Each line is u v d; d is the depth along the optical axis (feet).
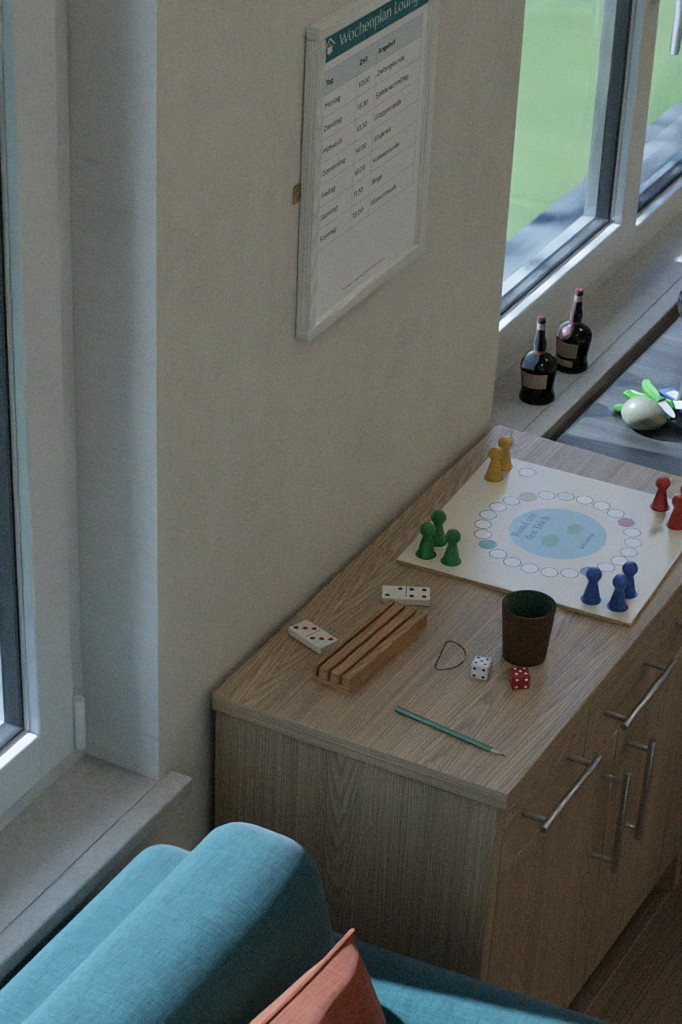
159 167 8.978
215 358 9.862
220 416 10.065
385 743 10.442
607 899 12.449
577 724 10.940
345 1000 9.046
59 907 9.880
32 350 9.193
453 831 10.469
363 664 10.775
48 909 9.860
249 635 11.003
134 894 9.778
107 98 8.907
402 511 12.187
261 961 9.198
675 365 14.125
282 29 9.488
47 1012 8.687
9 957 9.614
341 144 10.183
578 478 12.362
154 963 8.929
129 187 9.066
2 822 10.273
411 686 10.808
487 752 10.410
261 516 10.724
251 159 9.601
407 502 12.209
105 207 9.169
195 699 10.702
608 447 13.273
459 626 11.226
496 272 12.320
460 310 12.047
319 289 10.434
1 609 9.898
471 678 10.875
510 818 10.476
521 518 12.011
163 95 8.837
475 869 10.520
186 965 8.963
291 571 11.198
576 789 10.743
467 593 11.465
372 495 11.777
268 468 10.635
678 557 11.769
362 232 10.642
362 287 10.776
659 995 13.005
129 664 10.345
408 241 11.115
